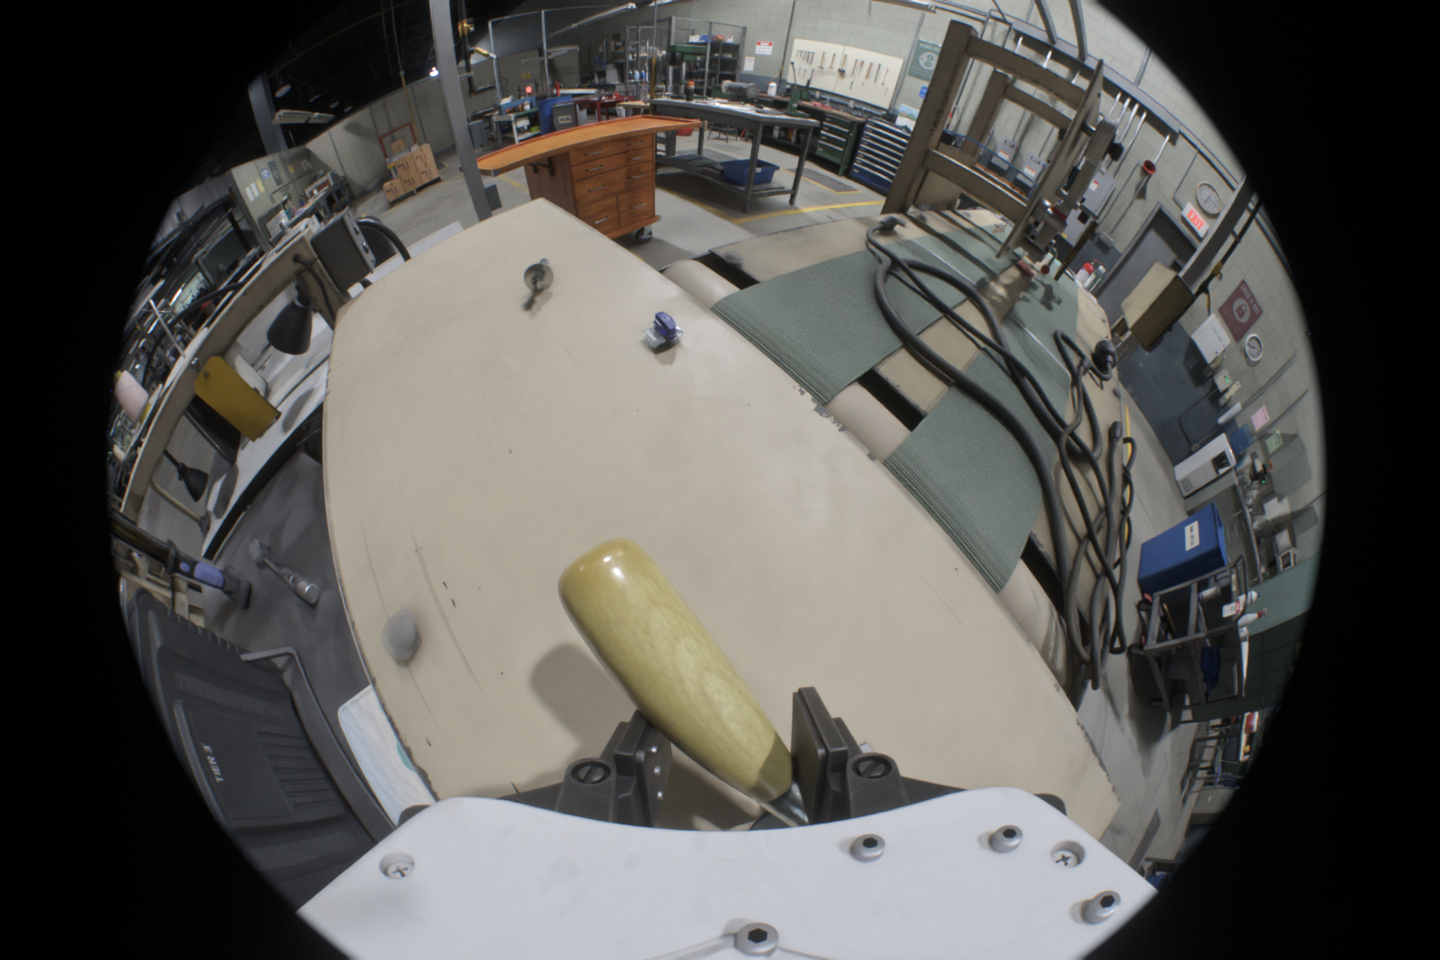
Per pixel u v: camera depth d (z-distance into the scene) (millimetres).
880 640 158
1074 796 94
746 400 217
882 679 149
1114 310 2059
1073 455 291
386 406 193
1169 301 328
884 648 156
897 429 274
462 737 114
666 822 110
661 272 362
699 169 2427
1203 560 648
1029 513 248
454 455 182
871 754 60
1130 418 2031
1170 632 852
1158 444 2006
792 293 341
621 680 77
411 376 207
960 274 447
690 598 162
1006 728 132
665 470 191
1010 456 275
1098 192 1311
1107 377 377
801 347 302
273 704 120
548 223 321
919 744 132
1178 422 1695
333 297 240
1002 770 118
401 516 160
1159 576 1007
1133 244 1341
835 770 61
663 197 2419
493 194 922
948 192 624
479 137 678
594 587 77
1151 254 1232
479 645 138
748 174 2039
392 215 2640
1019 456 277
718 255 370
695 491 187
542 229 313
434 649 132
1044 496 262
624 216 1680
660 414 207
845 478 199
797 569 172
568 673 139
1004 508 247
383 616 133
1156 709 735
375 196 3536
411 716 112
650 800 64
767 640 155
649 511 179
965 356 339
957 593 171
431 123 3935
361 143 2865
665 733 77
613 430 199
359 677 220
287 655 192
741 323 315
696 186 2605
